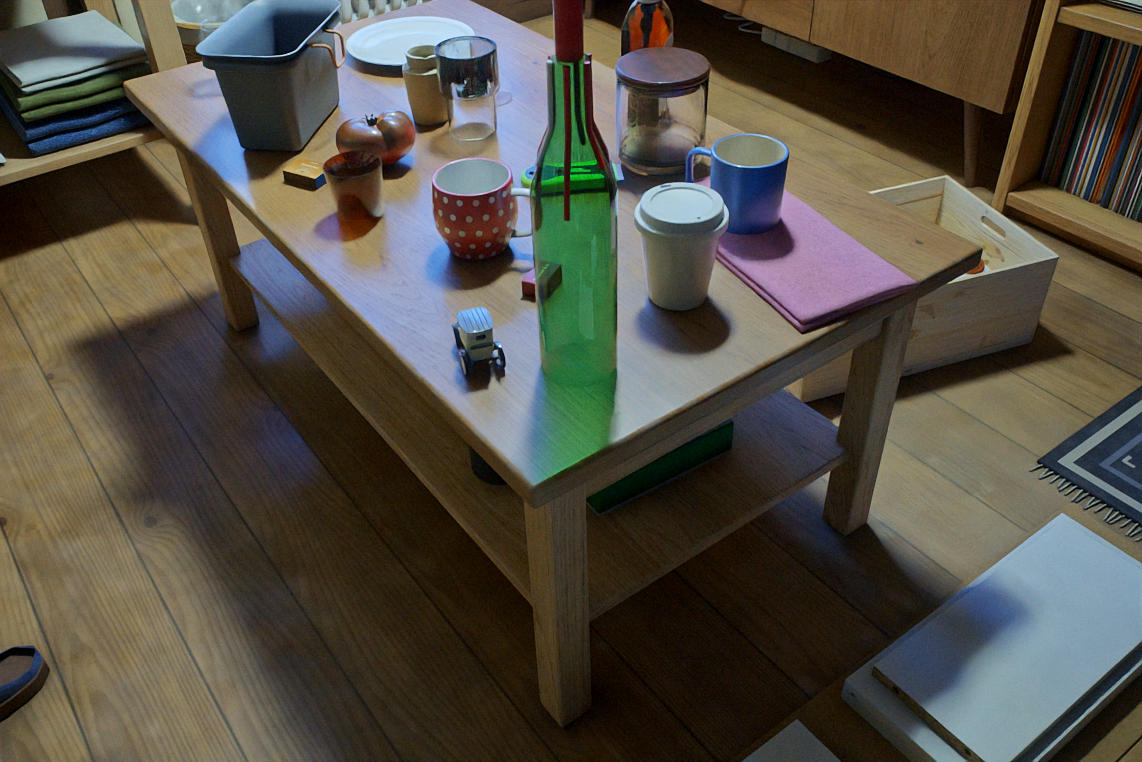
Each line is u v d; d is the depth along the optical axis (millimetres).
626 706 1172
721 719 1155
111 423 1596
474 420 896
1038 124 1895
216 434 1568
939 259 1074
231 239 1679
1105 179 1885
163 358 1725
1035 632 1163
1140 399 1551
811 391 1570
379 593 1314
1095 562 1240
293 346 1740
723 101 2464
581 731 1149
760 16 2298
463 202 1042
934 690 1108
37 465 1526
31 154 1908
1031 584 1217
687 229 944
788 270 1046
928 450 1488
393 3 2527
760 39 2771
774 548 1351
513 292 1052
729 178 1057
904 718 1103
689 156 1112
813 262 1059
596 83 1466
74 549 1391
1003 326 1631
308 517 1424
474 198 1039
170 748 1149
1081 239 1900
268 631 1272
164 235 2048
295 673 1222
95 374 1696
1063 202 1921
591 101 793
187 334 1778
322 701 1191
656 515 1206
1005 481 1434
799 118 2376
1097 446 1473
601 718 1161
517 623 1269
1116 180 1860
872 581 1303
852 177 2144
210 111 1433
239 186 1254
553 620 1029
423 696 1192
